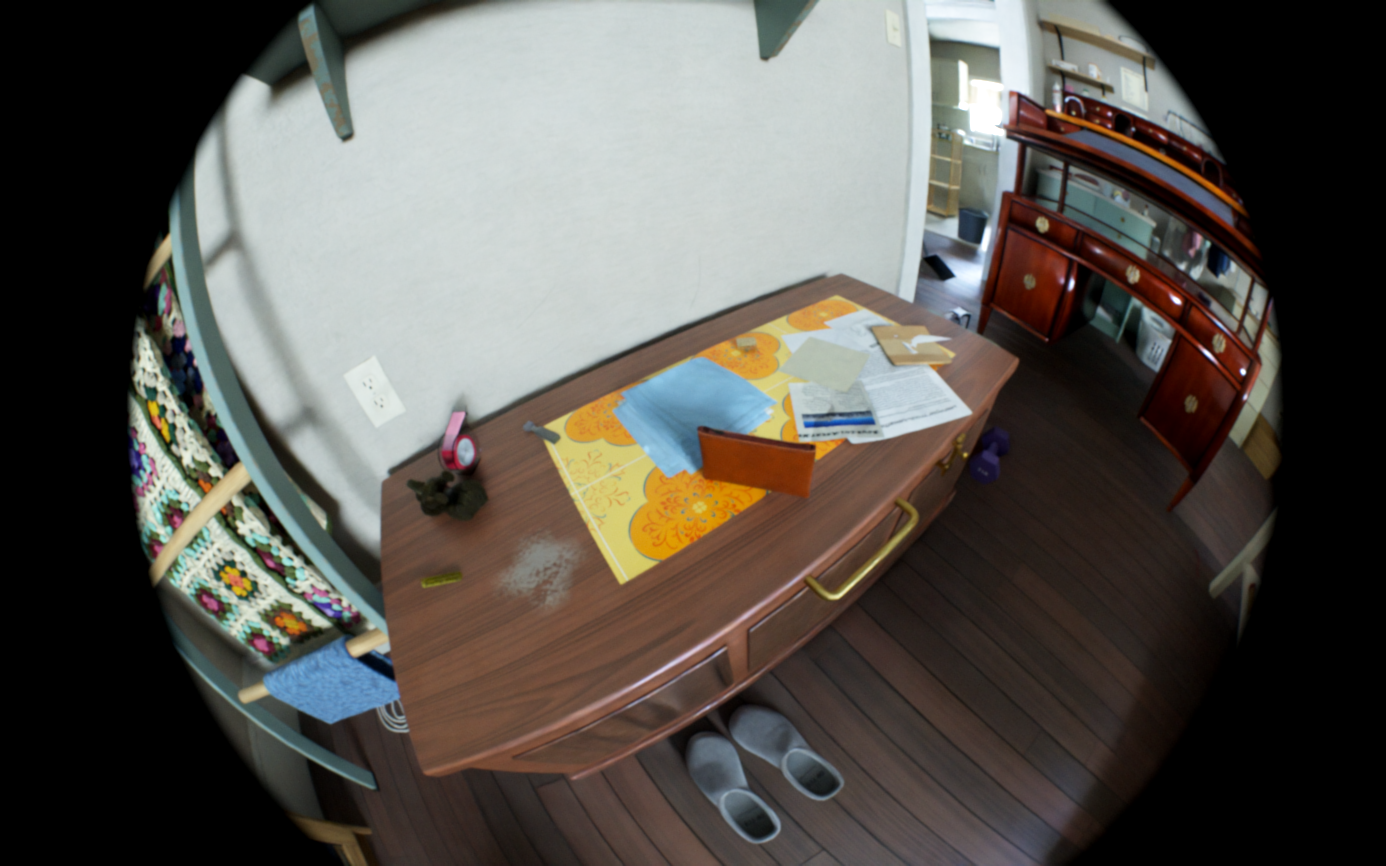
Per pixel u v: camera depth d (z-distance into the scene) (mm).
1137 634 459
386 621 320
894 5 532
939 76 3264
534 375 655
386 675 427
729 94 549
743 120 595
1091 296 1126
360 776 352
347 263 361
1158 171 383
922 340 624
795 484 402
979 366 574
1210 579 381
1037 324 1165
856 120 721
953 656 636
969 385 539
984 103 3181
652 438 508
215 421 207
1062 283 983
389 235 386
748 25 466
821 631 746
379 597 362
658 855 394
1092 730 348
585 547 401
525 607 347
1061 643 560
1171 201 383
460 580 370
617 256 629
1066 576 682
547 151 460
